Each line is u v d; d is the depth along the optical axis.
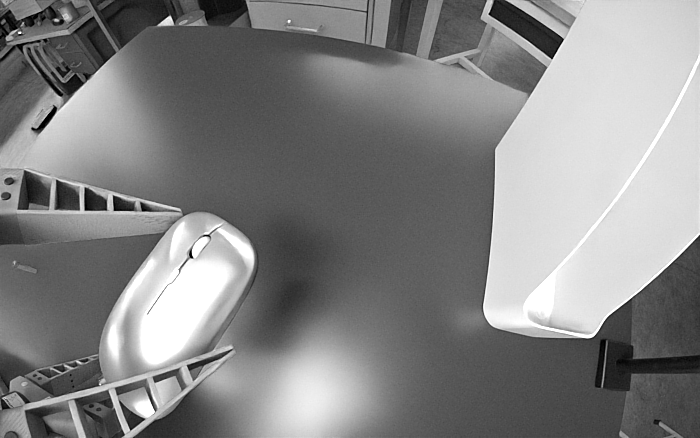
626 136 0.112
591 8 0.145
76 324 0.231
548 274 0.166
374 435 0.204
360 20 0.692
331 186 0.321
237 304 0.113
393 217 0.304
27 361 0.196
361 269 0.278
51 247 0.272
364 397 0.221
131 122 0.376
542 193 0.204
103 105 0.403
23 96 1.749
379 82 0.409
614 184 0.118
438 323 0.253
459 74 0.429
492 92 0.412
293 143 0.350
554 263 0.163
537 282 0.177
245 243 0.122
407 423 0.209
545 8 0.616
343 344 0.244
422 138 0.357
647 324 0.883
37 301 0.235
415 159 0.341
